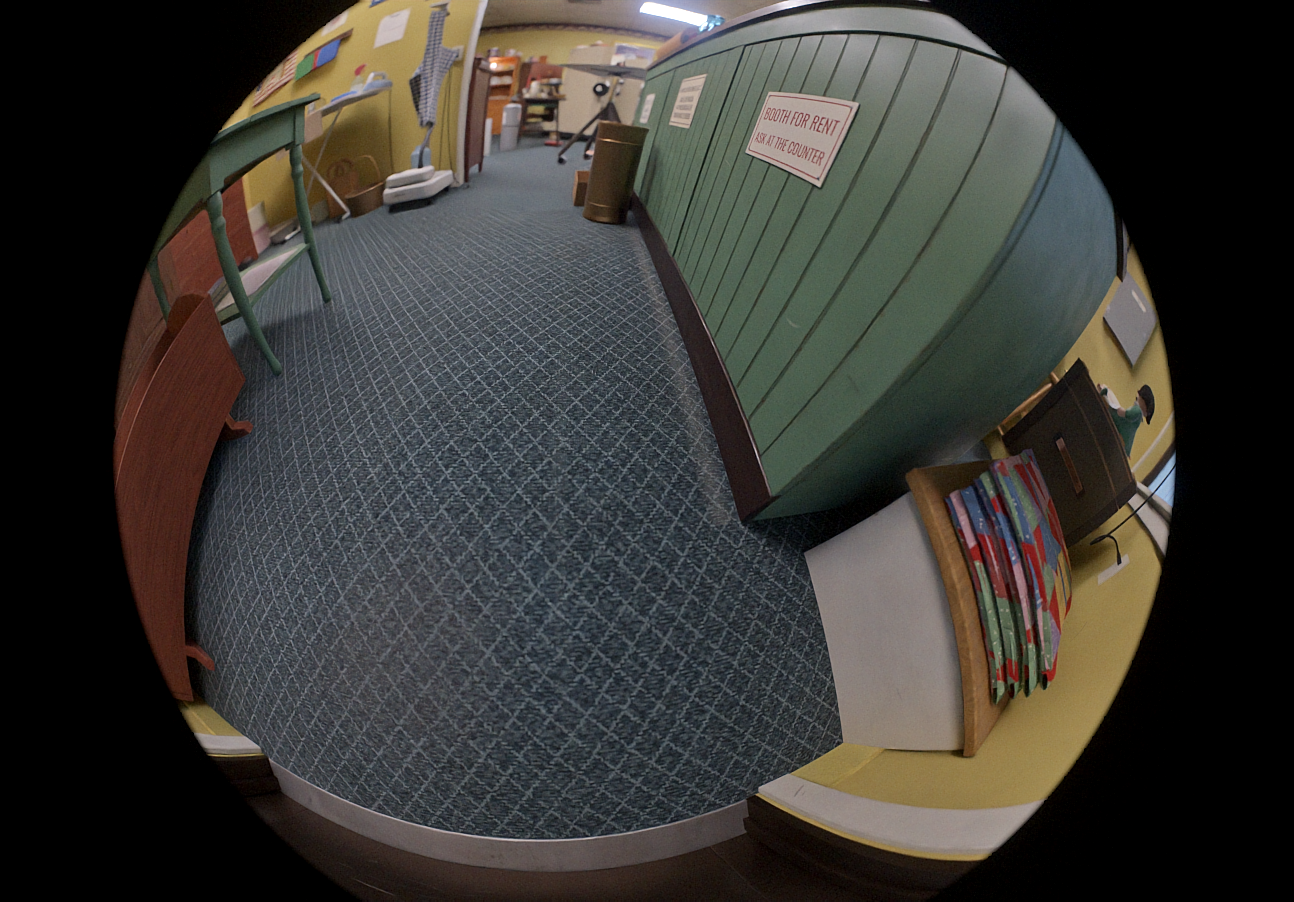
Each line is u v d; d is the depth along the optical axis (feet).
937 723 0.679
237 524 0.926
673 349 2.635
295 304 2.043
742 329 1.862
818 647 1.536
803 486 1.554
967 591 0.797
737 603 1.616
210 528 0.754
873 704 1.094
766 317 1.613
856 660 1.304
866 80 0.483
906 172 0.599
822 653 1.518
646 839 0.779
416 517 1.458
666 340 2.683
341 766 0.540
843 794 0.672
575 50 7.114
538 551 1.548
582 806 0.869
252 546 0.935
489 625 1.289
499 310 2.474
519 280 2.782
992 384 0.969
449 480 1.620
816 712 1.303
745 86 1.255
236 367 1.025
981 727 0.442
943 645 0.827
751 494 1.777
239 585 0.756
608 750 1.077
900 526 1.192
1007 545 0.667
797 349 1.402
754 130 1.337
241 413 1.273
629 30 8.370
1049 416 1.169
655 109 3.235
